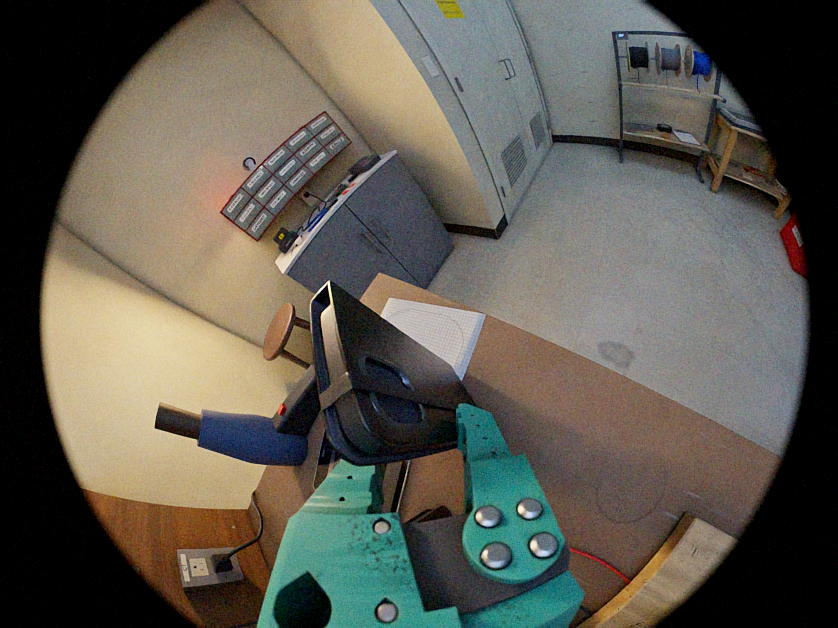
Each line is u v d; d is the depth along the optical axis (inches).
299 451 9.54
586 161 52.33
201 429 5.45
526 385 6.70
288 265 32.09
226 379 25.58
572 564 2.68
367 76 23.95
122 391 6.85
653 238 31.34
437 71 22.24
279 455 8.41
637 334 28.17
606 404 4.91
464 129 32.91
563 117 52.33
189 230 24.44
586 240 42.06
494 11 17.68
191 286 28.44
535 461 5.30
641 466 3.29
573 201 48.65
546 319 40.37
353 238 39.58
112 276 10.91
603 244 39.08
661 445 3.17
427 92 24.52
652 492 2.62
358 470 2.32
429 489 6.39
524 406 6.39
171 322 21.65
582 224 44.30
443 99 26.45
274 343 34.10
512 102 38.78
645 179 36.55
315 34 14.11
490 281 51.67
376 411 2.34
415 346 5.91
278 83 21.96
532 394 6.44
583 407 5.31
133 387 8.52
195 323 28.50
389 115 33.17
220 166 23.98
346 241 38.77
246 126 23.41
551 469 4.90
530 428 5.93
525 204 57.48
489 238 58.30
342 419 2.30
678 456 2.61
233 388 25.41
